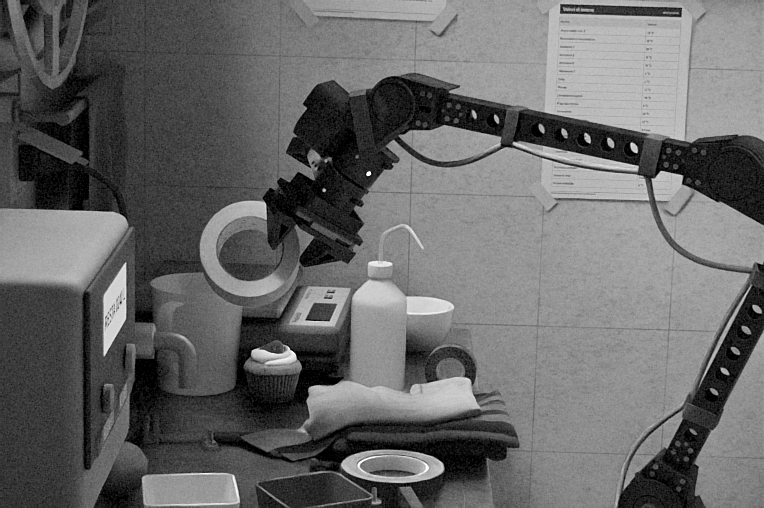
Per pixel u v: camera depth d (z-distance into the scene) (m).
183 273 2.605
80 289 1.174
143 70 2.871
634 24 2.848
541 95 2.874
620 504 2.185
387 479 2.171
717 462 2.995
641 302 2.941
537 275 2.933
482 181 2.903
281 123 2.887
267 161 2.899
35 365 1.175
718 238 2.919
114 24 2.652
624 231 2.918
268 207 2.262
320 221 2.245
